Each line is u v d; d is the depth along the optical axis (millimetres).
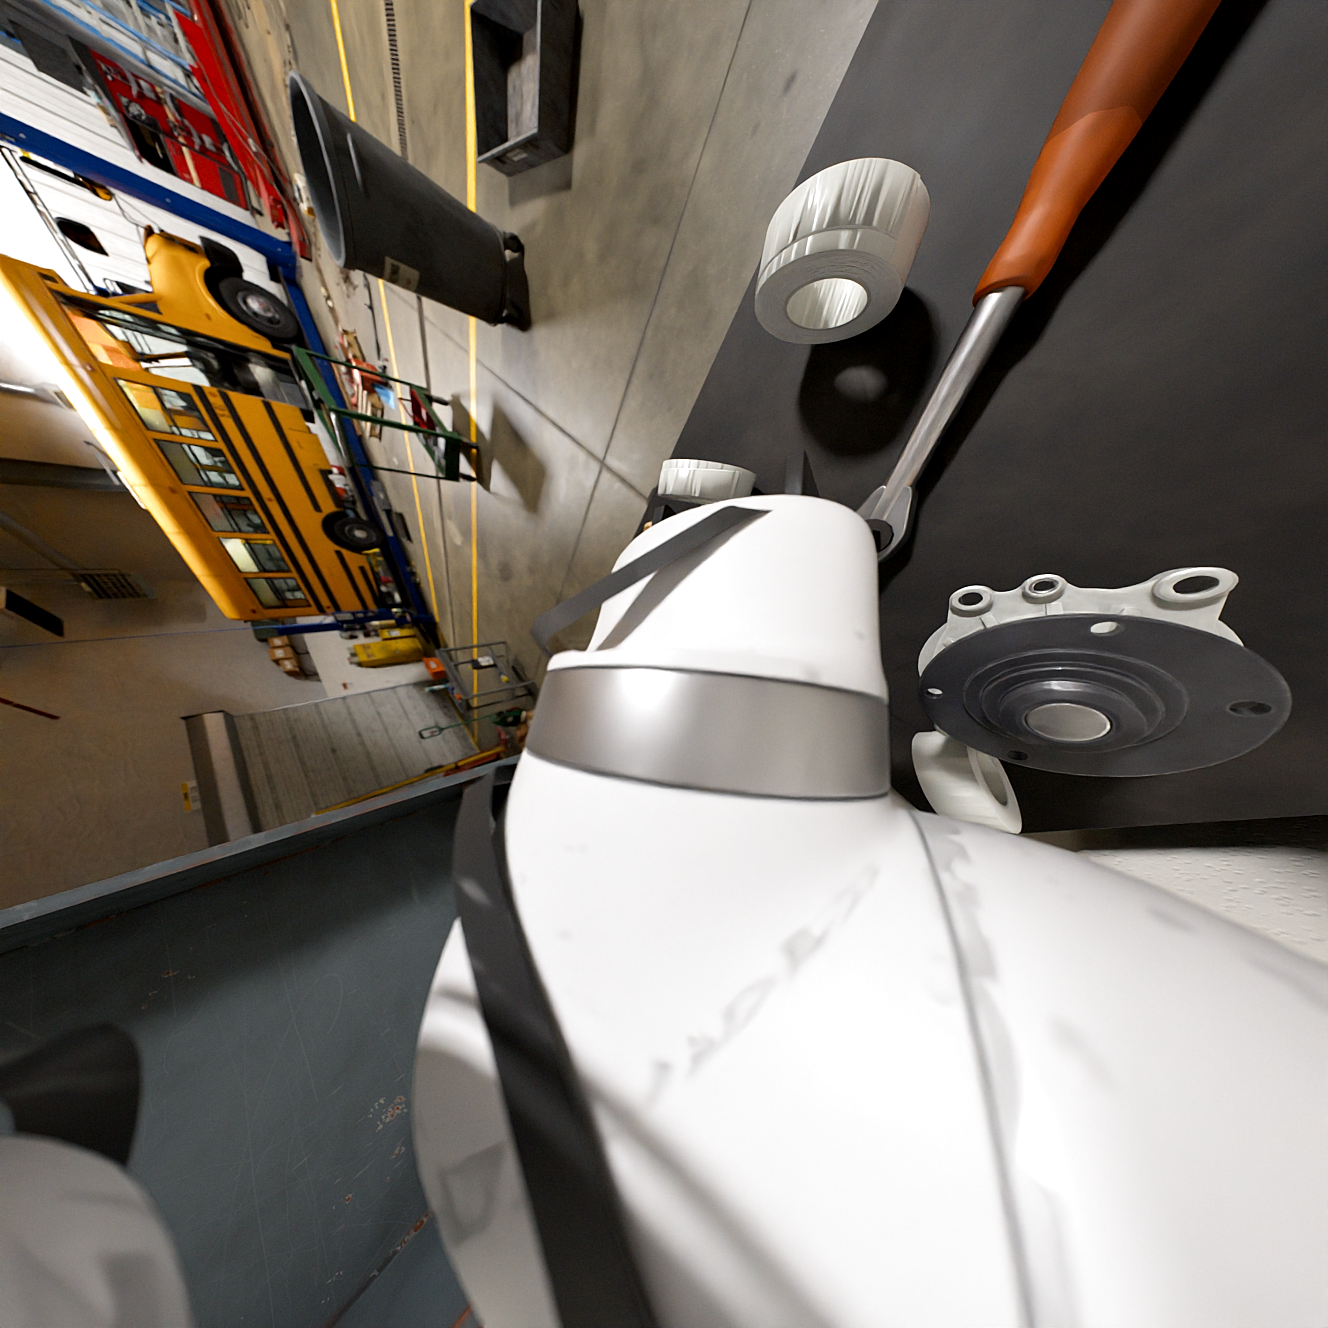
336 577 6274
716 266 1022
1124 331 122
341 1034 234
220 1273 172
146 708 7433
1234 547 122
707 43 856
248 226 4140
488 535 3166
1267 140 97
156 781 6725
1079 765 97
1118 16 94
